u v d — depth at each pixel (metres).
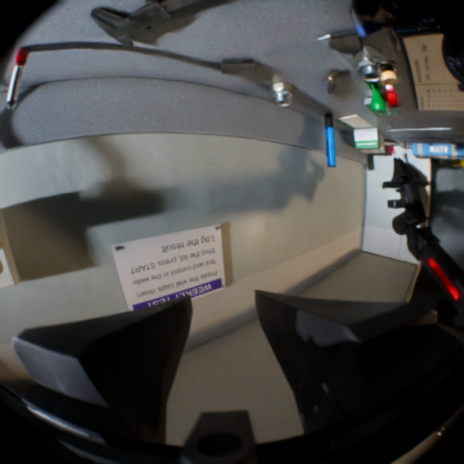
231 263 0.429
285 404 0.251
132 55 0.172
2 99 0.105
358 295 0.551
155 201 0.313
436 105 0.224
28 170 0.177
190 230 0.357
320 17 0.120
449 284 0.241
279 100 0.312
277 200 0.480
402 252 0.750
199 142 0.338
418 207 0.367
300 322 0.052
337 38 0.151
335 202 0.664
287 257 0.542
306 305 0.056
